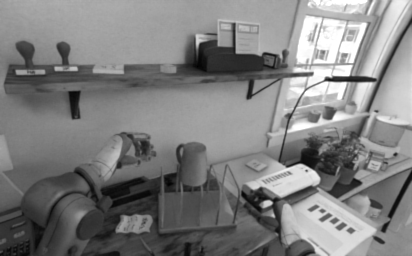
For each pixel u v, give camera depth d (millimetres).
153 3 771
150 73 694
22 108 690
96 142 840
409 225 1994
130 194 870
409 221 1870
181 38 865
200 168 713
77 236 381
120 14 732
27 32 636
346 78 1197
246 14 974
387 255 1701
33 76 552
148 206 850
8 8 608
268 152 1414
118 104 832
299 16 1114
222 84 1042
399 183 1811
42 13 637
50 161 783
